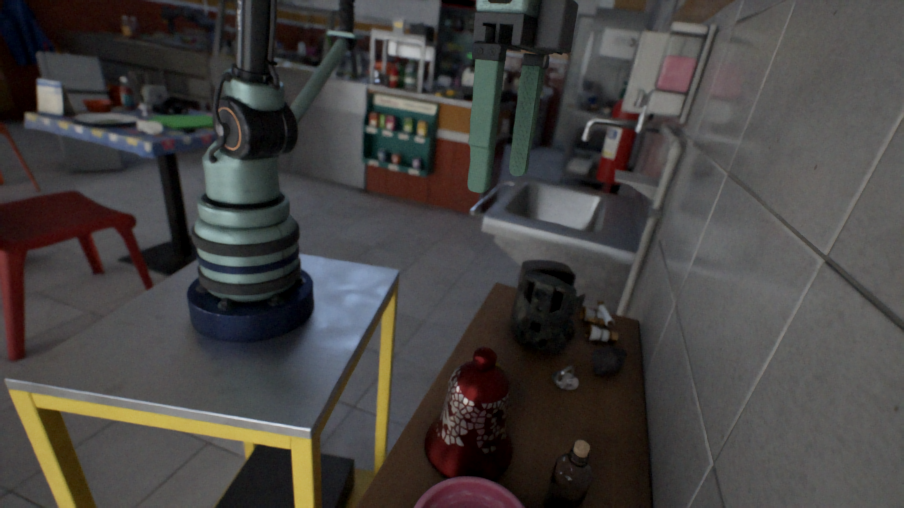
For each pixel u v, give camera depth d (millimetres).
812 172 337
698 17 1202
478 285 2592
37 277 2061
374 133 3685
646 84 1440
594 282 1149
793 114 402
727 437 366
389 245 2935
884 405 208
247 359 586
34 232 1588
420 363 1876
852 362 238
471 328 766
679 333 581
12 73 4357
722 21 851
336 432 1488
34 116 1868
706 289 519
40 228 1621
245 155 524
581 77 5402
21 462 1245
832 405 245
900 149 245
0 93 4310
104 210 1813
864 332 235
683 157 881
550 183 1568
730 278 451
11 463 1238
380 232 3116
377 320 756
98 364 542
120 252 2373
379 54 7676
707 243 564
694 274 586
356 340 655
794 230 346
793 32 457
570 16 316
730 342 407
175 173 2227
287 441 508
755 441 317
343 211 3394
